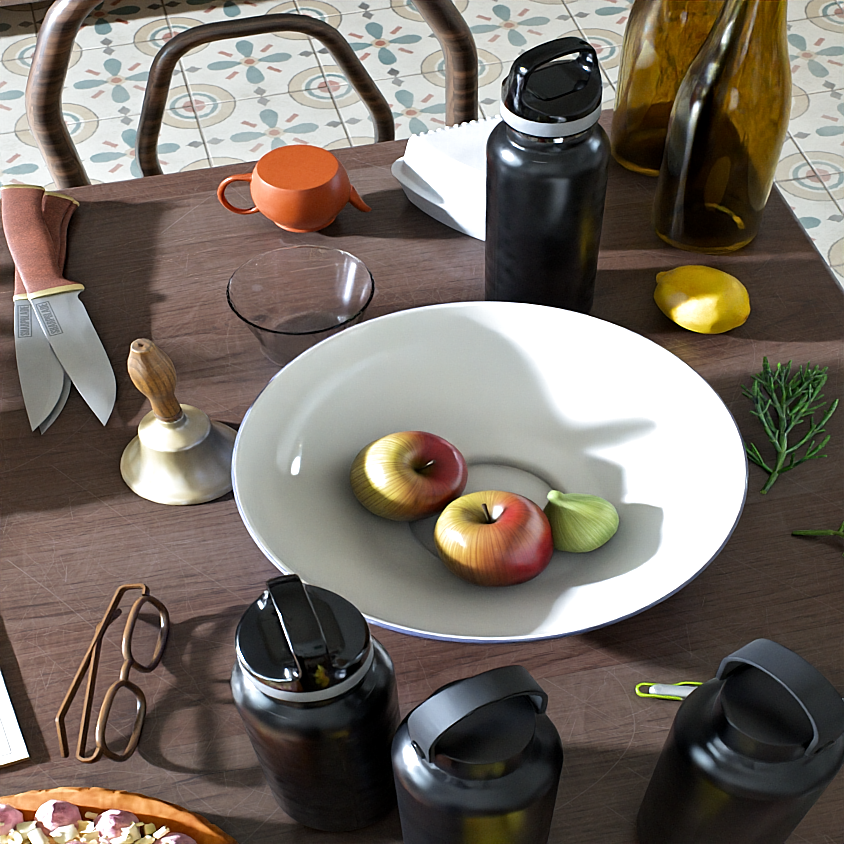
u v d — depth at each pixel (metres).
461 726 0.647
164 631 0.933
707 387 0.937
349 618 0.669
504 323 0.995
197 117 2.346
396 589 0.917
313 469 0.966
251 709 0.695
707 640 0.926
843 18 2.460
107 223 1.172
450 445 0.945
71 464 1.024
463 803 0.665
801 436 1.023
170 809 0.815
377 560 0.939
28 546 0.983
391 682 0.707
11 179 2.265
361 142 2.298
